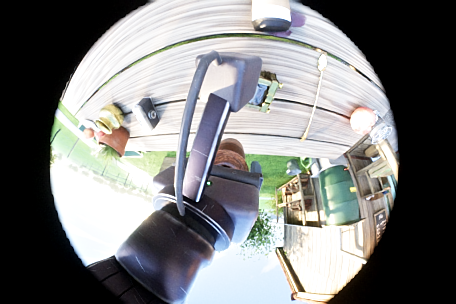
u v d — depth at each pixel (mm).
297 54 124
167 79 206
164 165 2128
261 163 2073
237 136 390
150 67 169
